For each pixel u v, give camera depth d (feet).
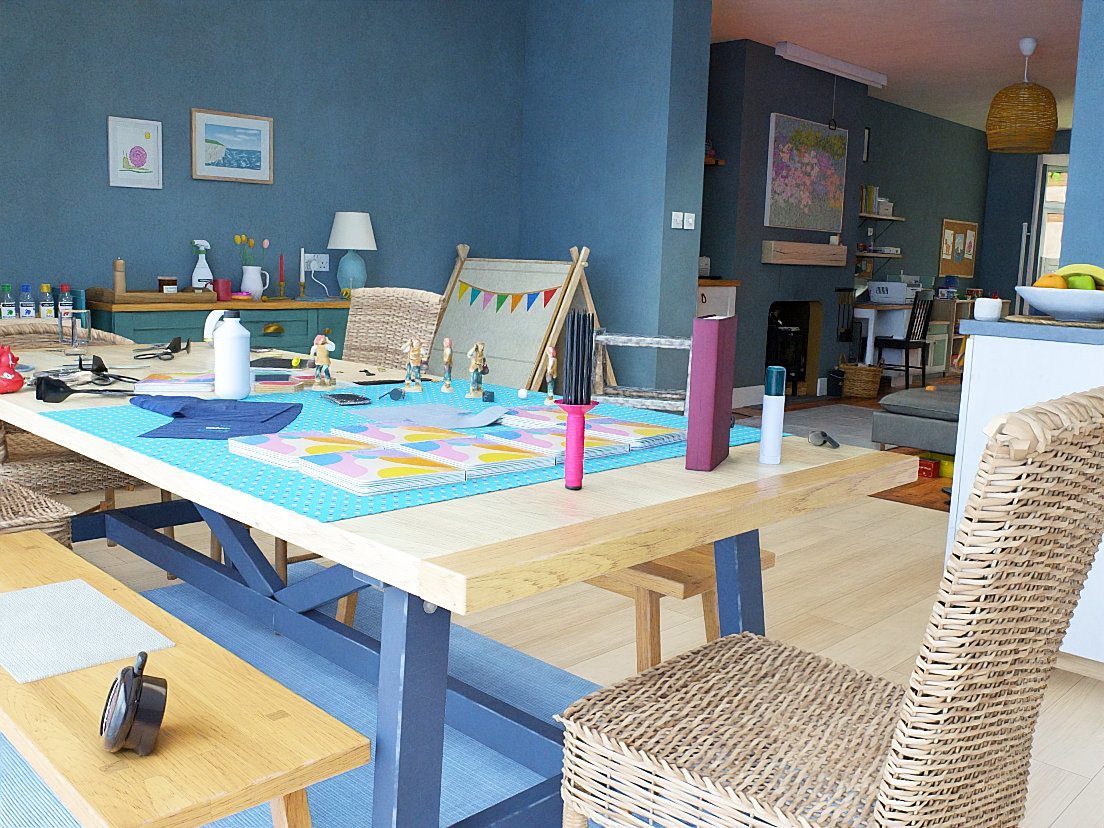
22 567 5.927
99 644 4.800
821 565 11.635
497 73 19.348
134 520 9.031
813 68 24.805
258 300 15.489
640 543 3.736
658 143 17.659
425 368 7.194
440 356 18.238
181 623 5.150
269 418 5.802
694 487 4.475
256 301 15.177
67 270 14.189
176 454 4.770
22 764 6.499
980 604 2.985
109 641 4.842
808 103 24.844
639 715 4.265
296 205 16.660
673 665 4.769
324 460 4.431
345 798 6.280
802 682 4.683
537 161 19.789
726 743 4.074
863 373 27.111
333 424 5.749
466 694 5.696
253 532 12.193
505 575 3.252
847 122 26.296
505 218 19.995
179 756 3.794
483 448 4.857
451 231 19.068
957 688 3.108
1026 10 19.093
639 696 4.438
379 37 17.355
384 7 17.343
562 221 19.453
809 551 12.196
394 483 4.162
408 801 4.030
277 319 15.101
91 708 4.155
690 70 17.726
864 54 23.819
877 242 31.055
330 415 6.060
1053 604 3.408
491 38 19.125
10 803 6.033
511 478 4.508
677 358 18.549
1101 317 8.294
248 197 16.028
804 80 24.585
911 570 11.542
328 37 16.651
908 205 32.229
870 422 22.551
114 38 14.203
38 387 6.228
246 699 4.307
